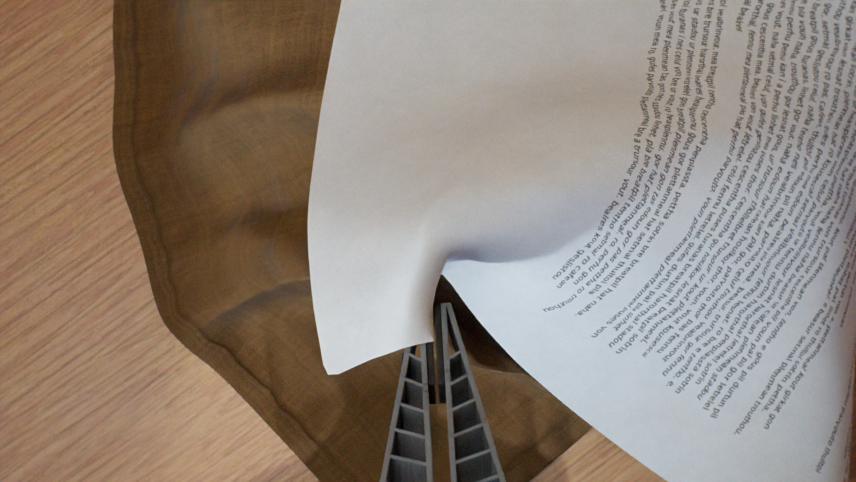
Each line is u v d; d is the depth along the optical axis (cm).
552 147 76.5
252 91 85.3
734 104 79.8
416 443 70.7
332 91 80.4
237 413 89.1
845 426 83.8
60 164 90.9
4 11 91.9
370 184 76.7
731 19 82.2
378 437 88.4
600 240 76.6
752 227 79.5
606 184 76.3
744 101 80.0
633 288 78.2
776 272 80.5
